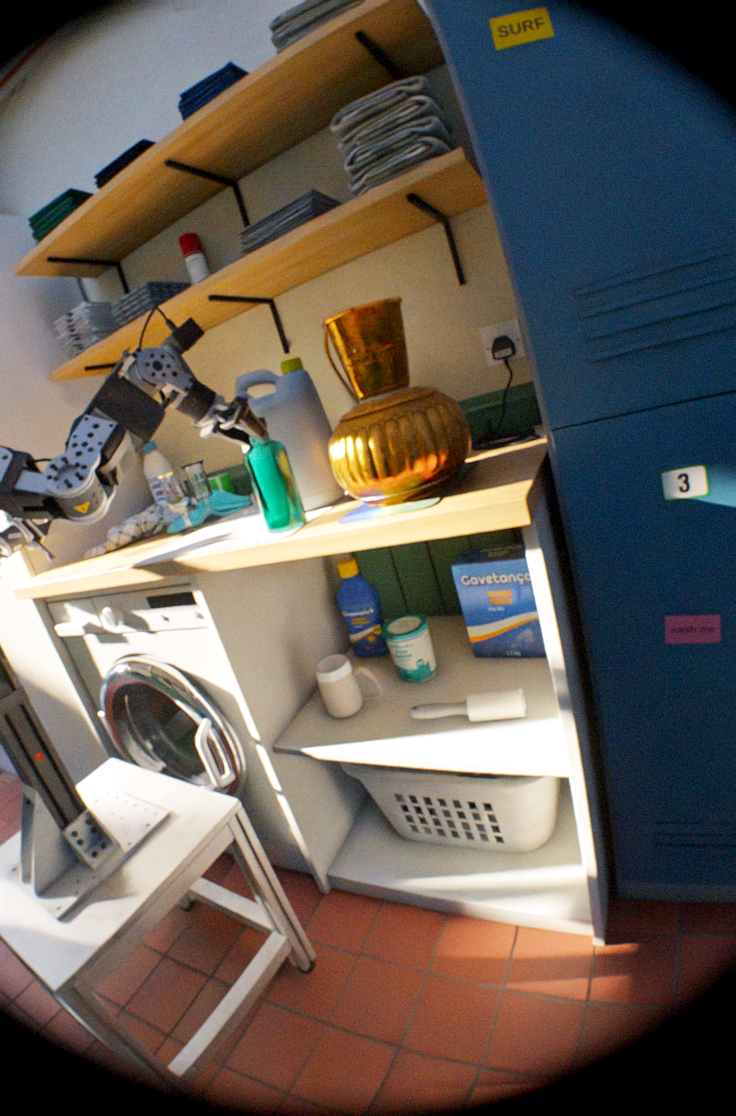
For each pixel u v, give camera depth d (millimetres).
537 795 971
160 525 1335
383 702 1109
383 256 1177
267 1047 834
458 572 1112
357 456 733
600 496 689
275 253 985
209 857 821
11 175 1592
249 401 926
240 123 998
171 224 1382
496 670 1094
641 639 729
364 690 1179
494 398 1167
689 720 735
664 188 530
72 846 799
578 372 647
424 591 1448
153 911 721
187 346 725
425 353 1216
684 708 733
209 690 1117
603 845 909
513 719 925
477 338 1152
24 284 1412
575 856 1006
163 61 1217
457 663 1169
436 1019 815
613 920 887
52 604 1290
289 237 955
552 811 1039
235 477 1574
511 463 826
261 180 1234
